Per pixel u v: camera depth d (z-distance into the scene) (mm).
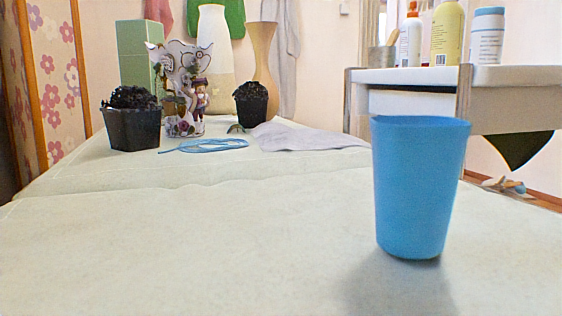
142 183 531
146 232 328
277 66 2346
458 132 233
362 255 281
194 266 267
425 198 247
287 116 2400
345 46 2519
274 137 750
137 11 2117
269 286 244
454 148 237
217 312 213
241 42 2317
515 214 358
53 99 1562
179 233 324
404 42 830
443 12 712
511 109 663
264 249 293
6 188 1451
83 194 436
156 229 333
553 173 2313
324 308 218
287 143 709
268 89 1051
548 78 617
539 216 350
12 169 1518
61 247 297
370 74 901
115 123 672
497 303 217
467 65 591
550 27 2266
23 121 1220
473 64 650
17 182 1402
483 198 400
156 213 371
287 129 800
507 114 663
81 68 1697
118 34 1092
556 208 2228
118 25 1086
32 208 390
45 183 511
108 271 266
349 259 275
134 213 371
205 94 825
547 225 330
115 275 261
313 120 2556
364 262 270
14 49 1157
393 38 970
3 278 251
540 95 677
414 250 258
